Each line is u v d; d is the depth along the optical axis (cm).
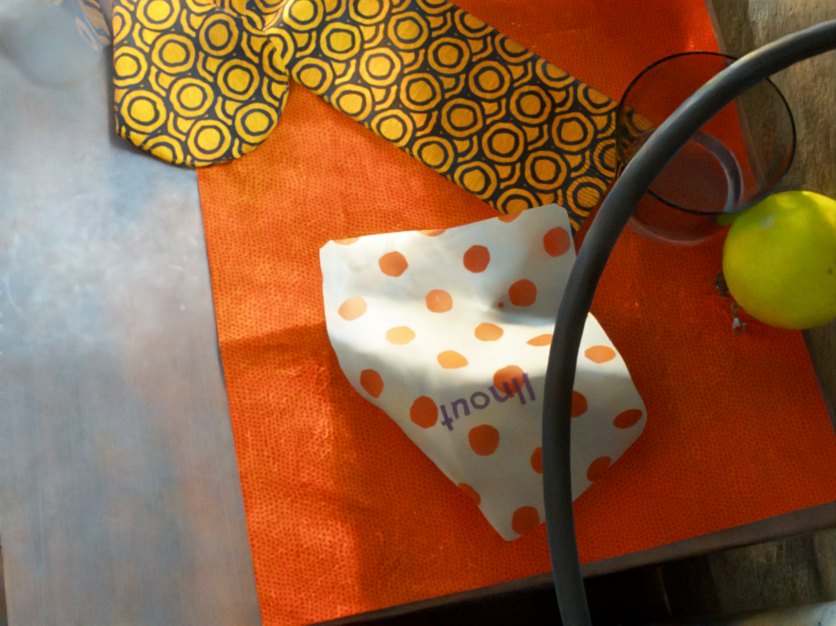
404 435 58.4
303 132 63.2
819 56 58.2
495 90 63.6
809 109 60.6
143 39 63.7
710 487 57.6
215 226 61.6
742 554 87.3
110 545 57.0
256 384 59.2
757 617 65.7
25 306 60.5
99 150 63.1
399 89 63.7
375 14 65.1
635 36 64.9
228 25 63.5
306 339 59.6
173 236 61.6
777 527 57.1
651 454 58.1
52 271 61.1
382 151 62.9
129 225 61.8
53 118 63.7
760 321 59.5
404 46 64.4
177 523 57.3
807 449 58.1
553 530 20.7
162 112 63.1
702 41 64.8
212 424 58.7
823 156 59.9
